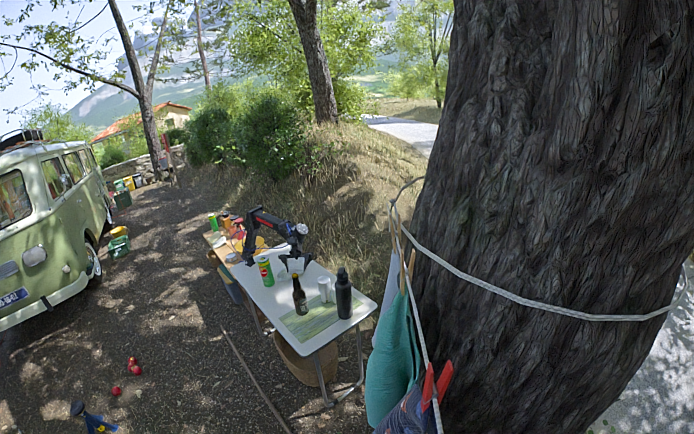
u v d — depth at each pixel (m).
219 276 2.832
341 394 1.543
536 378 0.322
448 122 0.474
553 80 0.230
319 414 1.438
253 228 1.422
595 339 0.257
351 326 1.178
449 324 0.449
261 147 3.718
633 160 0.173
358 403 1.476
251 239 1.526
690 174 0.130
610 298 0.243
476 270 0.376
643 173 0.166
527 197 0.299
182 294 2.594
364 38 6.887
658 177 0.157
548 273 0.291
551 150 0.253
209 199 5.195
